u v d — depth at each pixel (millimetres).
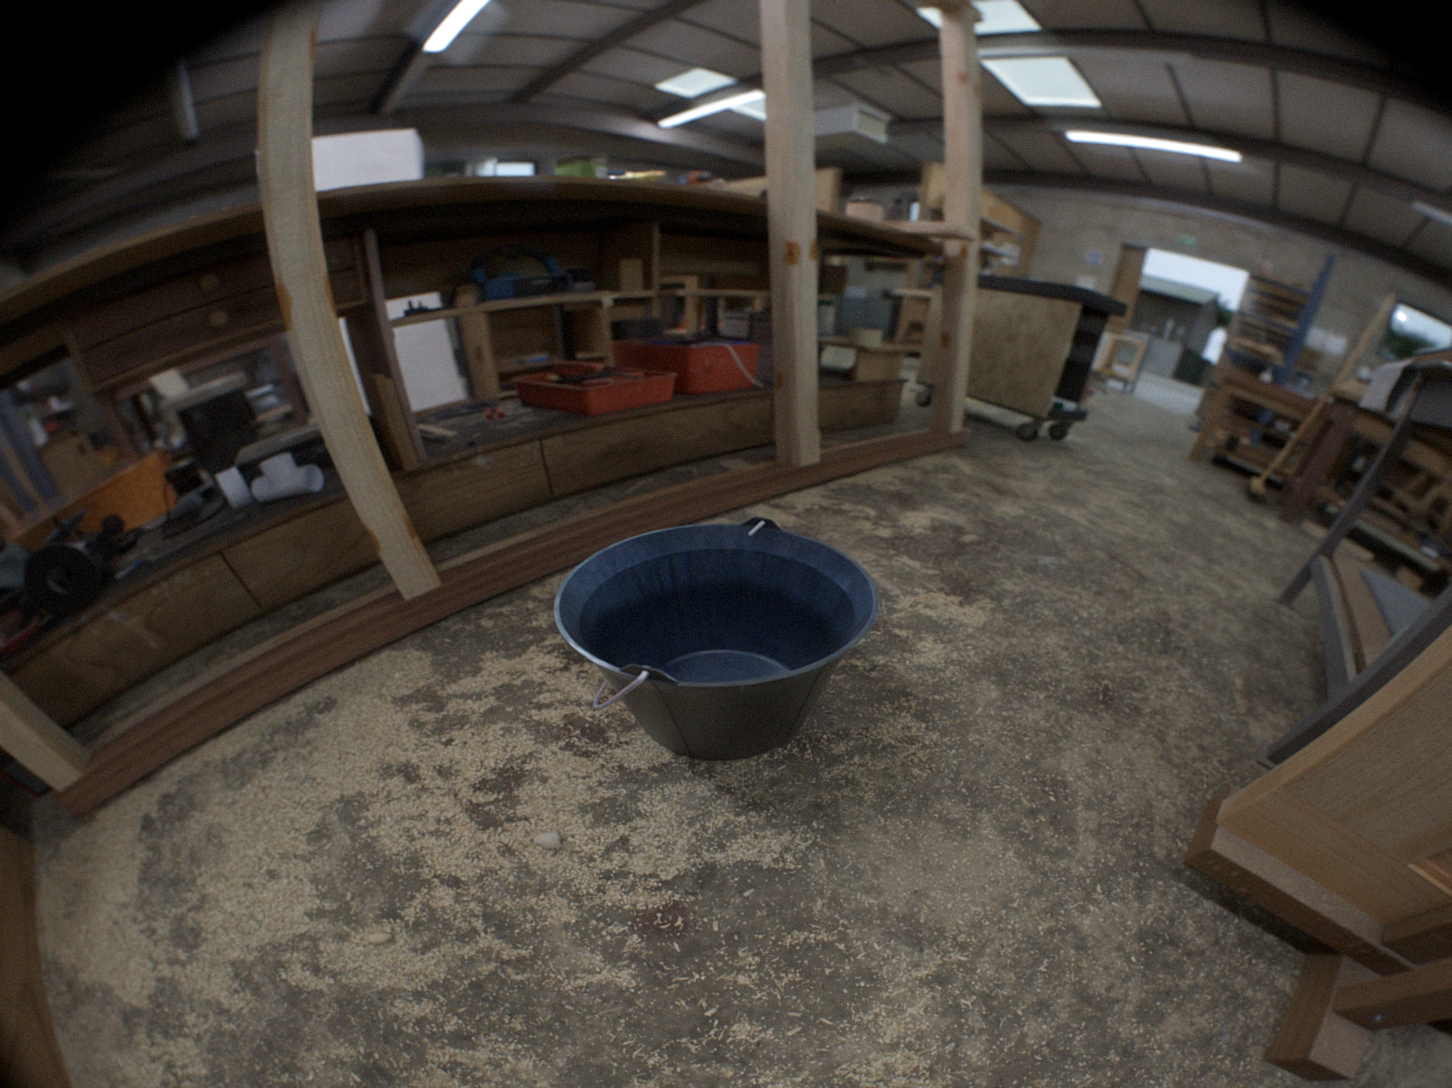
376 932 388
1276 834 383
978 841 546
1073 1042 345
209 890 359
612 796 569
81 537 450
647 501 1065
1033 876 508
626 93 2162
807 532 1091
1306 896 350
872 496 1278
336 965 344
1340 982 289
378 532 632
